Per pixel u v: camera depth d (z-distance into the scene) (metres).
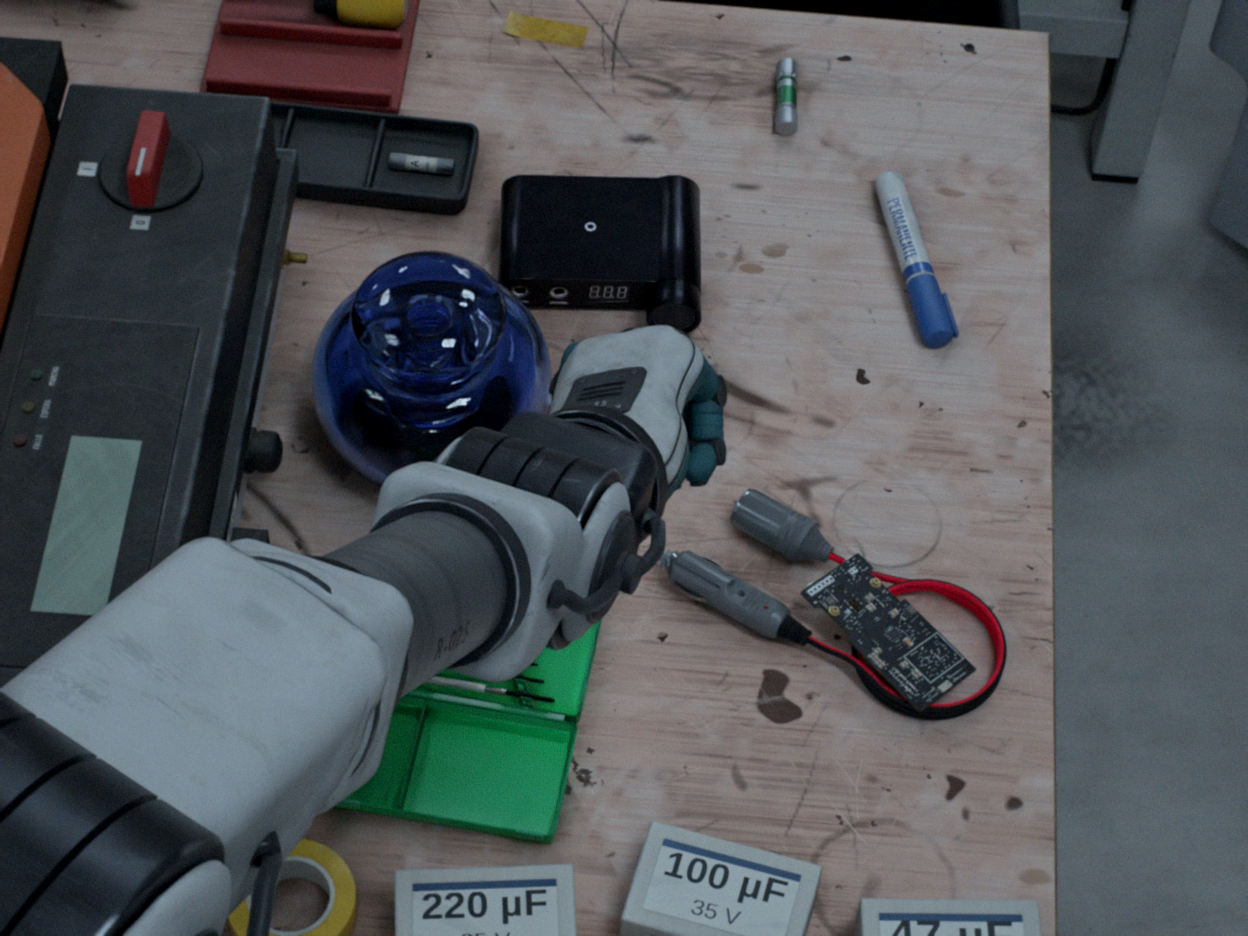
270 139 1.422
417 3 1.635
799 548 1.393
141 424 1.284
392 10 1.599
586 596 0.993
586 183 1.521
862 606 1.372
